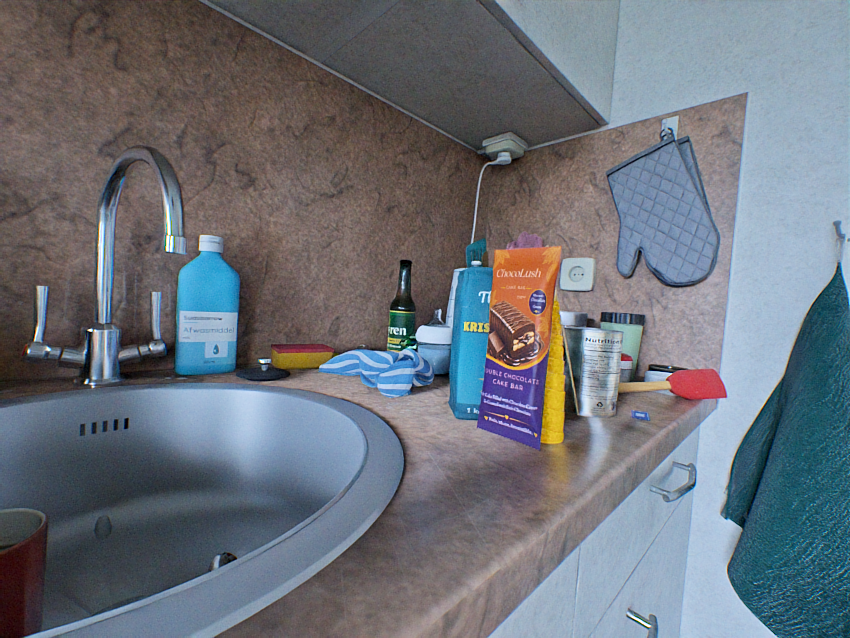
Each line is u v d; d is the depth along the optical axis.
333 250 0.780
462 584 0.182
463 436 0.384
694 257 0.745
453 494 0.266
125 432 0.451
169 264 0.580
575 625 0.346
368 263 0.845
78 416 0.421
